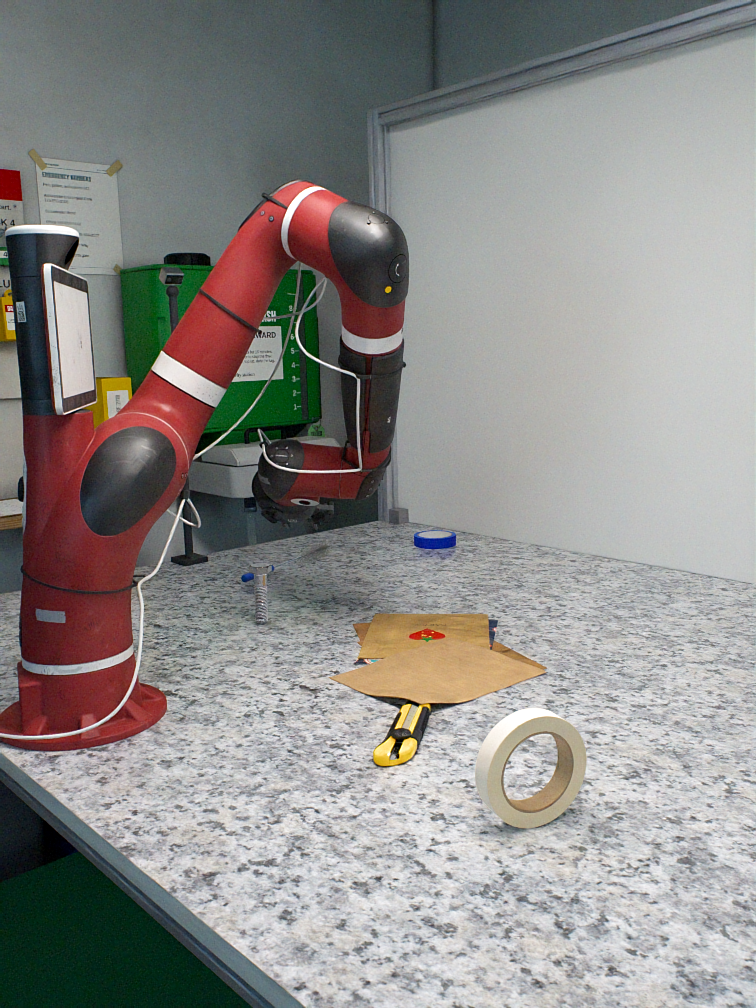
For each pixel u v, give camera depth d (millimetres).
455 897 786
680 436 1820
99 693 1133
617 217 1859
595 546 2006
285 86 2769
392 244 1201
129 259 2496
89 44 2360
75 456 1109
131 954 1637
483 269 2136
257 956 717
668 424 1836
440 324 2260
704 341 1756
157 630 1557
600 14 2667
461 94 2064
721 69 1662
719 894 781
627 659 1356
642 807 928
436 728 1132
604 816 913
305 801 959
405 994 671
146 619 1622
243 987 749
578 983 677
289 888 806
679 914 755
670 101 1742
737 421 1728
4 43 2223
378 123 2270
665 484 1859
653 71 1760
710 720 1134
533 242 2021
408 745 1048
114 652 1145
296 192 1261
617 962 699
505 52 2931
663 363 1826
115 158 2439
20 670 1166
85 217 2400
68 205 2366
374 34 2973
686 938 725
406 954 715
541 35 2824
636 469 1904
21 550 2384
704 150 1706
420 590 1764
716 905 766
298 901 787
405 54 3069
